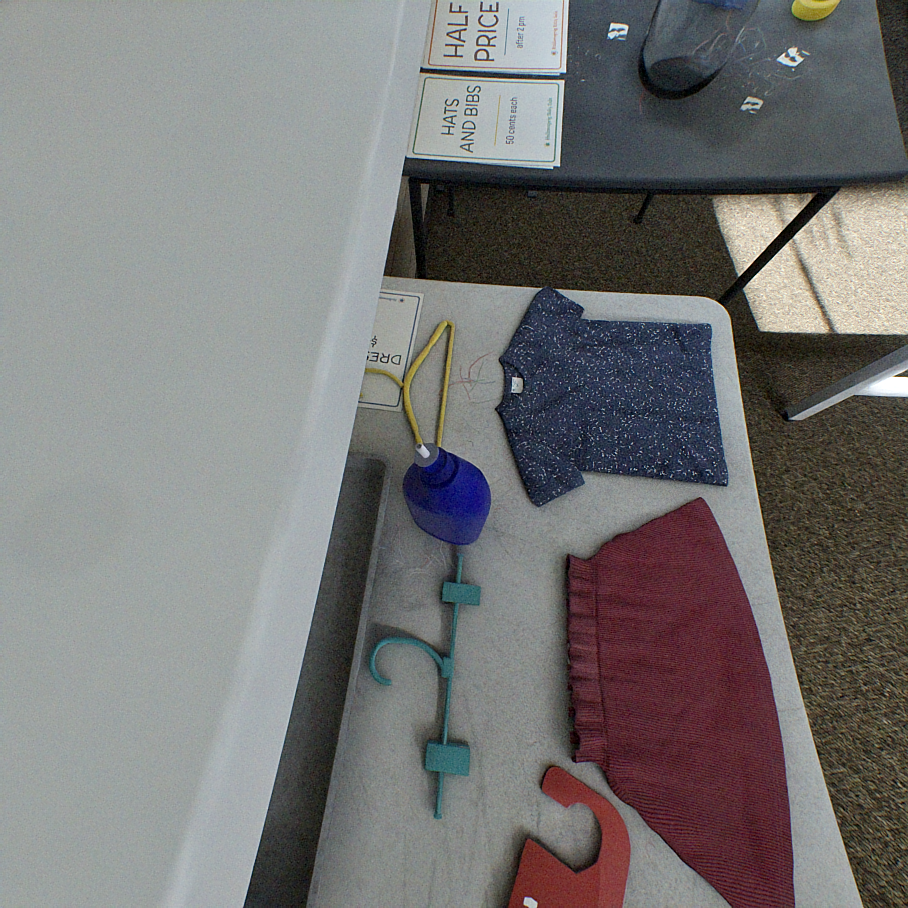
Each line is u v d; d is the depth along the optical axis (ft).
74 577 0.178
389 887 1.346
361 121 0.278
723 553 1.660
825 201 2.621
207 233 0.245
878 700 3.651
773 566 4.007
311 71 0.294
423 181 2.688
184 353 0.217
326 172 0.262
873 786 3.463
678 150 2.486
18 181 0.256
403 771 1.438
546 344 2.015
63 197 0.253
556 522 1.729
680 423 1.858
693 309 2.103
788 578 3.970
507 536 1.710
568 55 2.790
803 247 5.339
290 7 0.315
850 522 4.150
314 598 0.232
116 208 0.251
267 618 0.176
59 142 0.267
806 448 4.419
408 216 4.195
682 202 5.659
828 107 2.547
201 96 0.284
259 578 0.177
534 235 5.520
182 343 0.219
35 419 0.204
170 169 0.262
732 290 3.276
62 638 0.170
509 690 1.516
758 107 2.572
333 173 0.262
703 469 1.771
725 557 1.654
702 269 5.268
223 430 0.201
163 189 0.257
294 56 0.298
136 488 0.191
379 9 0.315
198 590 0.175
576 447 1.819
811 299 5.070
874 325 4.923
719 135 2.514
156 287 0.232
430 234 5.550
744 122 2.540
